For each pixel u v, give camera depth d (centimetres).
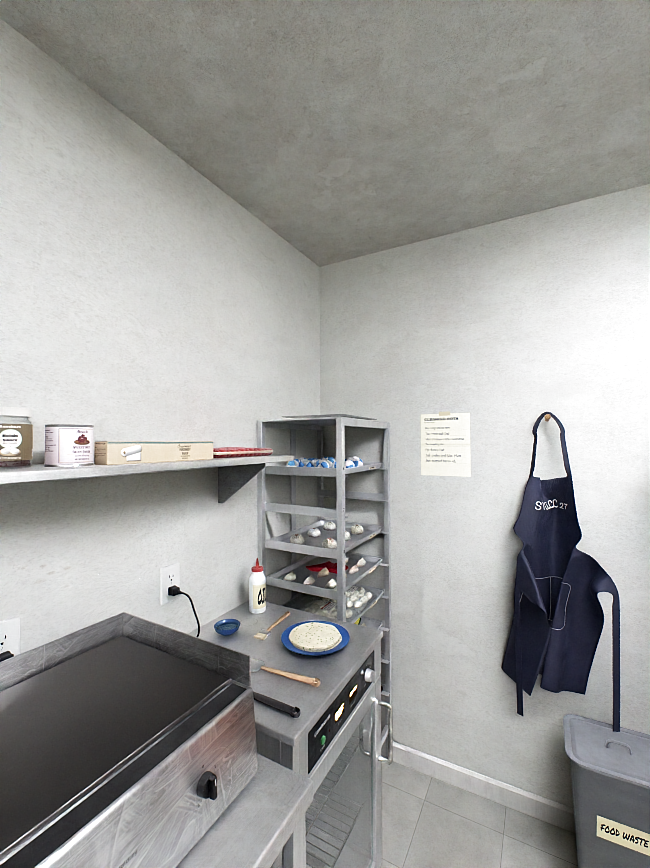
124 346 107.5
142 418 112.2
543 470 153.9
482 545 164.6
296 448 183.8
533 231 156.7
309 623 125.1
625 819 114.1
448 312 172.9
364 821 124.7
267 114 108.8
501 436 161.6
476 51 90.9
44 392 89.7
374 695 120.2
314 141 119.0
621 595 140.9
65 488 93.4
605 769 116.2
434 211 156.1
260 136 116.8
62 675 76.7
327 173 133.5
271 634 123.3
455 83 99.3
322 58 92.6
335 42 88.8
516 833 145.8
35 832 45.8
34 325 88.0
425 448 177.0
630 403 140.5
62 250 93.4
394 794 163.4
